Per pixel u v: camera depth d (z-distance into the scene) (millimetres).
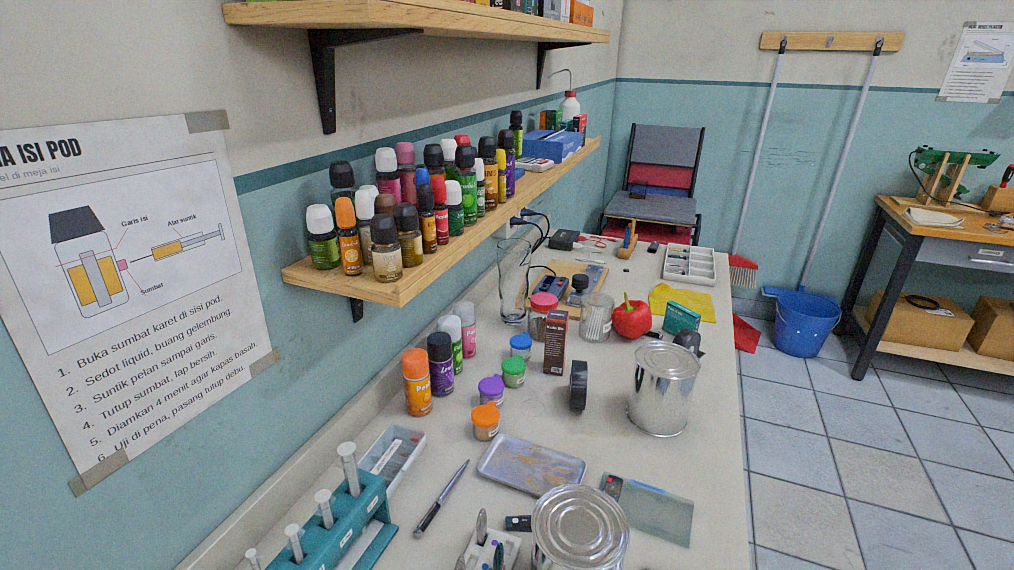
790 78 2158
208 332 493
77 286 376
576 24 979
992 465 1710
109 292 399
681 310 1001
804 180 2305
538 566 485
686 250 1451
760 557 1391
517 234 1381
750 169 2372
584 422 792
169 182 430
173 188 434
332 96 587
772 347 2387
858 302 2442
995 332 1974
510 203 793
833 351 2360
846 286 2431
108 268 395
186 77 429
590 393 860
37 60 331
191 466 502
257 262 538
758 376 2171
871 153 2162
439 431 770
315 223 544
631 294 1211
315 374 662
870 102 2087
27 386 358
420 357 761
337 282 543
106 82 372
